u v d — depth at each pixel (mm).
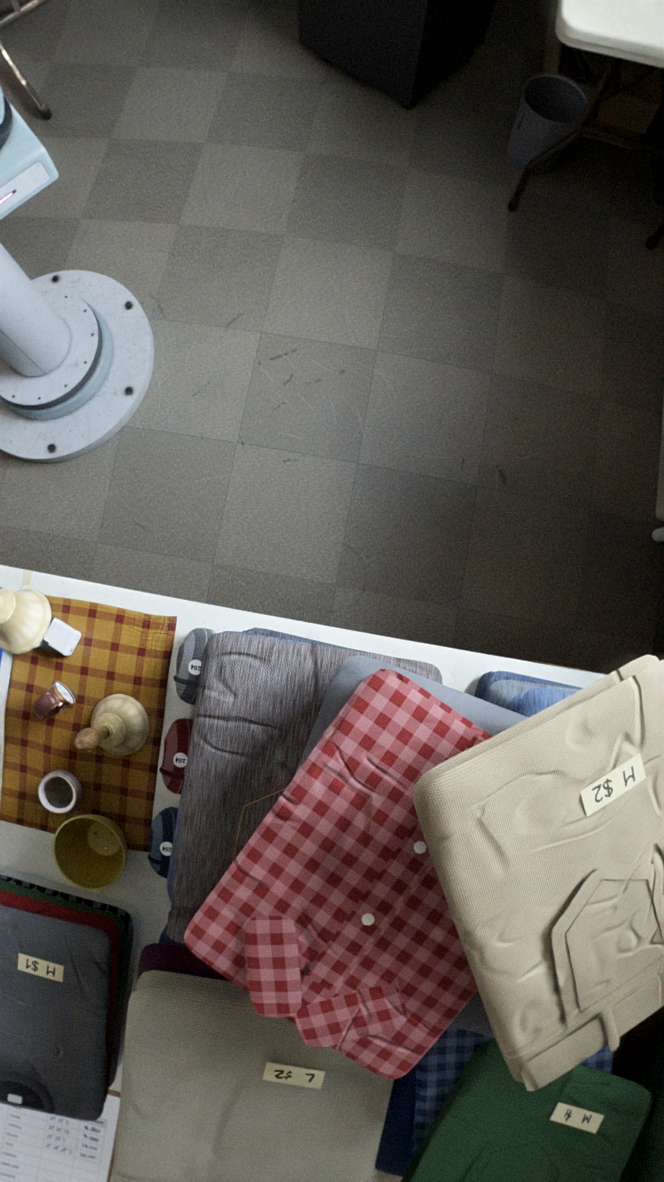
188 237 1694
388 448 1656
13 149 847
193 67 1737
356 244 1693
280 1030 604
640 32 959
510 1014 479
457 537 1642
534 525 1645
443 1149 628
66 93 1731
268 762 651
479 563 1638
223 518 1643
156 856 830
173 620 886
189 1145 587
